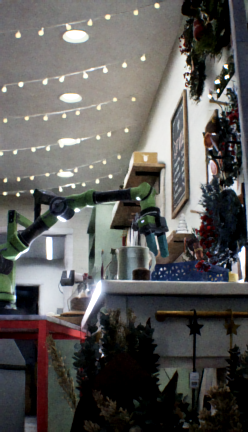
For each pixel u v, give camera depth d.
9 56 4.279
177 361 1.817
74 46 4.157
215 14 2.590
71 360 4.015
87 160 6.296
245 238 1.717
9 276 2.797
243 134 0.837
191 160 3.499
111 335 1.383
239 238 1.704
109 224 6.146
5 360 4.102
